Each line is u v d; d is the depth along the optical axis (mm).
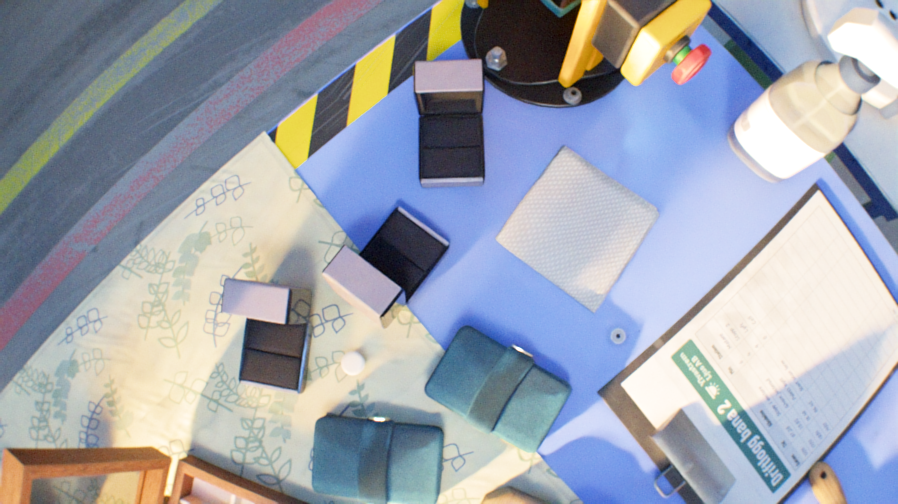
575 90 563
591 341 520
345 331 519
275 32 1494
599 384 512
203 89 1458
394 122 564
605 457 497
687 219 545
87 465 352
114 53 1489
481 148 538
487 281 531
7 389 497
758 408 501
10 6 1549
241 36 1493
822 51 622
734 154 560
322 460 467
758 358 511
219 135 1429
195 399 503
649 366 511
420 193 549
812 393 503
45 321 1316
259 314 439
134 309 520
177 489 454
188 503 456
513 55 563
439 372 485
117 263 1355
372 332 520
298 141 559
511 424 476
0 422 488
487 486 490
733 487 485
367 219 543
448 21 588
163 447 492
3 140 1433
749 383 506
